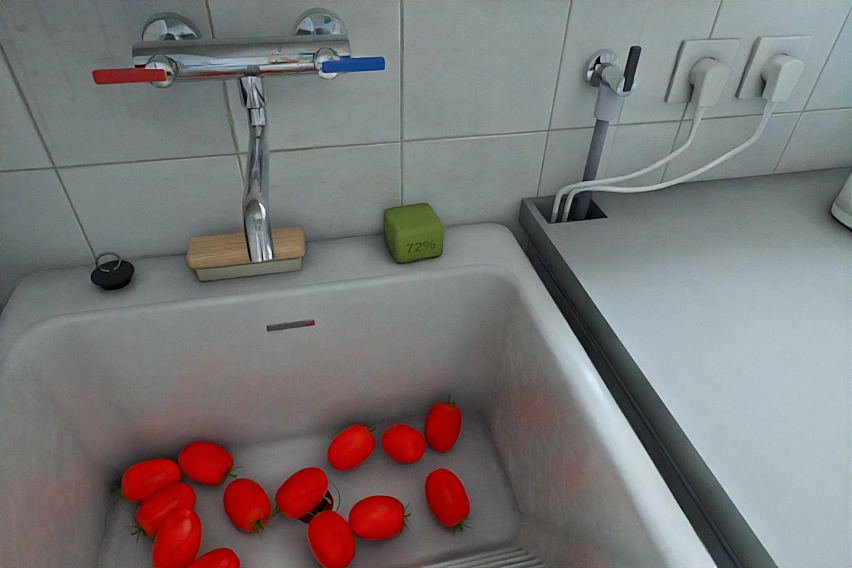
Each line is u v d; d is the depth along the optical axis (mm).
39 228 659
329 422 827
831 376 535
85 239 682
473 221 795
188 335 671
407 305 720
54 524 601
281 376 747
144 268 689
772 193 814
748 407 503
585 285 635
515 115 704
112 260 707
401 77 643
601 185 728
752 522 418
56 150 607
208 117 621
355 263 707
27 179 620
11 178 615
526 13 627
